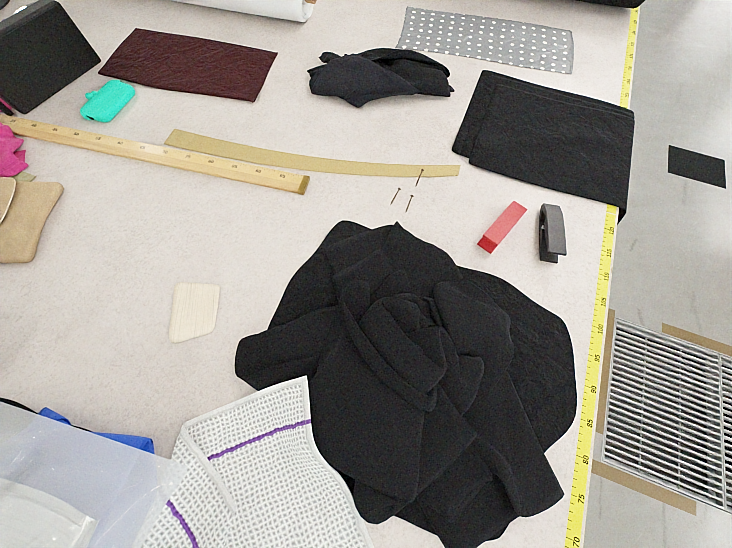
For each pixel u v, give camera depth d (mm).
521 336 518
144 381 493
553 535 422
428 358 447
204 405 480
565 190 636
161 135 690
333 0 891
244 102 731
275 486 438
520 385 488
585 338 525
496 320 509
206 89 735
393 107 729
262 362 494
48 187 610
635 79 2121
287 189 628
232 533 417
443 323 499
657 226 1674
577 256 584
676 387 1361
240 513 426
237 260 575
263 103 730
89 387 488
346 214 615
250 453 453
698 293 1529
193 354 509
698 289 1537
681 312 1491
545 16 871
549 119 711
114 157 665
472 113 722
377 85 711
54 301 541
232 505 422
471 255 583
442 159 671
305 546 413
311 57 795
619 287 1537
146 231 596
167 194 629
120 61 774
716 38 2301
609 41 831
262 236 594
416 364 443
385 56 725
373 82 705
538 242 595
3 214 579
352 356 459
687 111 2008
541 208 611
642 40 2284
